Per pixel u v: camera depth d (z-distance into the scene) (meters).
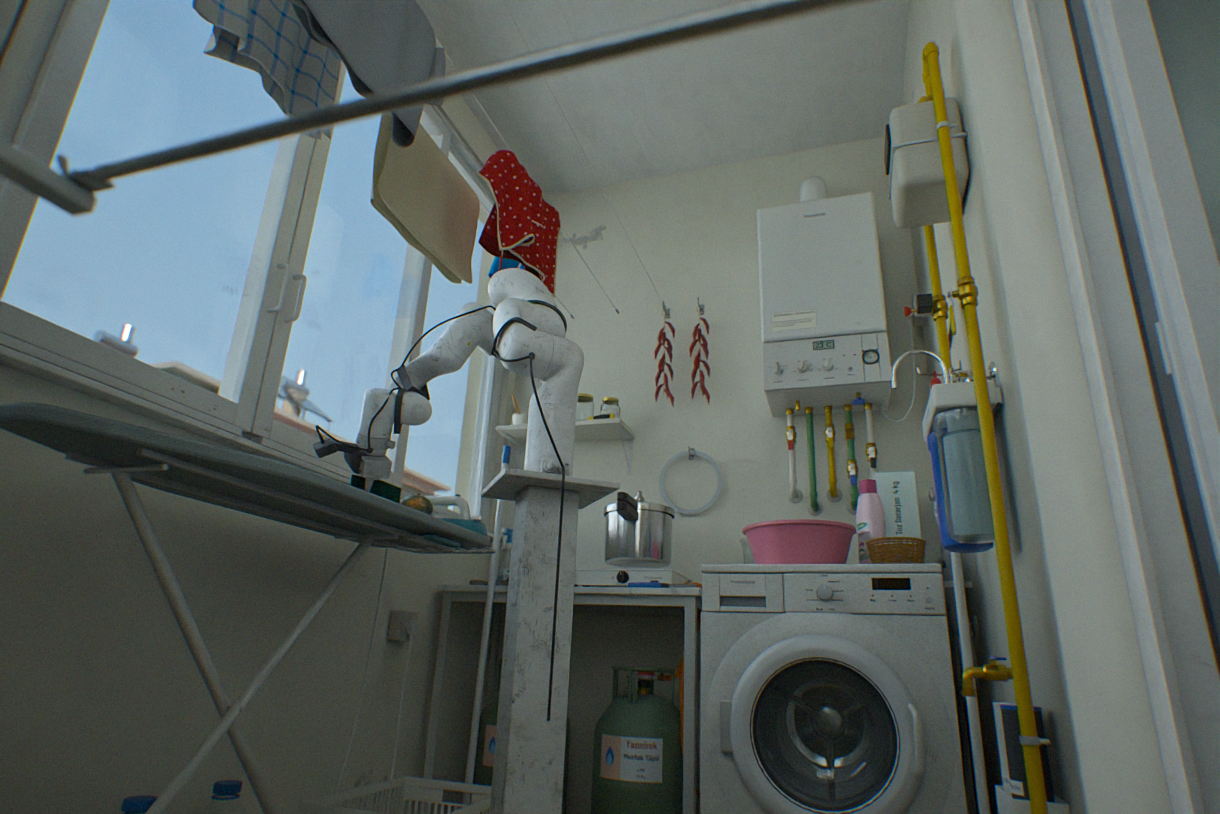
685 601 2.034
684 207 2.998
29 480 1.172
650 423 2.726
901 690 1.625
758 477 2.521
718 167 3.009
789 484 2.392
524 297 1.578
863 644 1.716
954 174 1.453
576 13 2.328
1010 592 1.176
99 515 1.278
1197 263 1.071
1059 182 1.258
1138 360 1.120
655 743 2.013
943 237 1.916
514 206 1.948
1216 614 1.063
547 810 1.157
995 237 1.331
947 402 1.380
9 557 1.136
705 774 1.737
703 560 2.489
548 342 1.407
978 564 1.728
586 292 3.020
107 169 0.527
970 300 1.352
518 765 1.162
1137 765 1.005
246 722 1.556
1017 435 1.269
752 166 2.955
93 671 1.249
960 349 1.782
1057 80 1.319
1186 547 1.020
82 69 1.302
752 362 2.671
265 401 1.671
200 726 1.446
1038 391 1.209
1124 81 1.217
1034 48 1.347
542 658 1.227
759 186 2.912
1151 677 1.011
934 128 1.539
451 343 1.665
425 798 1.959
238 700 1.228
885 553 1.799
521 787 1.154
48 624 1.185
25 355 1.133
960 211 1.424
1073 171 1.253
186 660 1.426
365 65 1.347
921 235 2.350
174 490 1.313
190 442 1.058
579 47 0.405
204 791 1.444
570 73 2.572
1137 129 1.179
